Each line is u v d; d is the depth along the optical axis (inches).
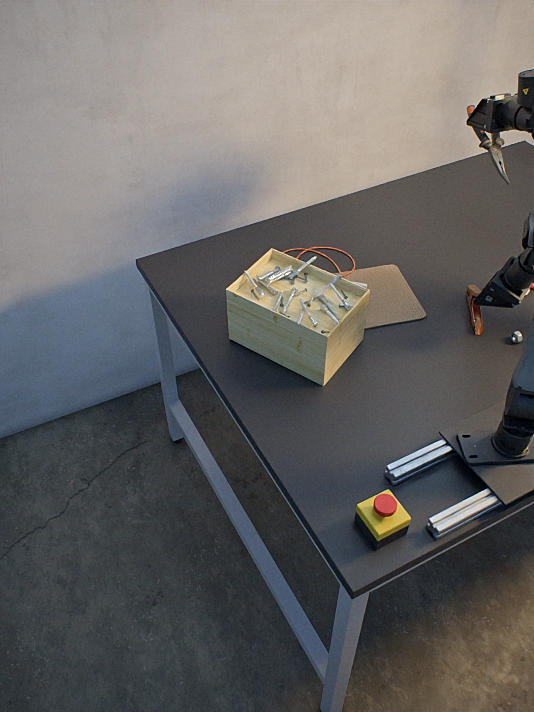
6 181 68.09
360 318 57.57
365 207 76.05
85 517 81.75
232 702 66.96
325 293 57.53
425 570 76.75
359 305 55.83
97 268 79.85
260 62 72.33
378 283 66.30
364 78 79.69
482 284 66.39
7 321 78.90
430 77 84.06
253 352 59.84
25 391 87.02
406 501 49.01
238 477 85.74
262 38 70.68
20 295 77.43
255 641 71.18
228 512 72.88
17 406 88.04
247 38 69.93
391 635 71.57
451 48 82.65
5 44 60.04
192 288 66.12
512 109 58.82
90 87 65.86
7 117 64.14
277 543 79.20
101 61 64.75
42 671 69.12
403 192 78.22
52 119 66.19
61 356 85.99
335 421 54.28
